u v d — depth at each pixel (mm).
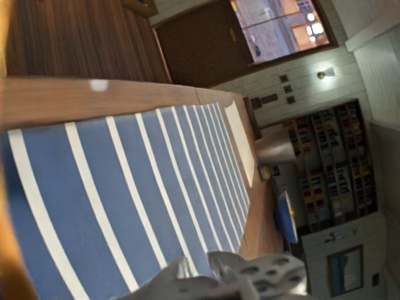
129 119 288
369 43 1902
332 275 2963
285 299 52
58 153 175
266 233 984
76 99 213
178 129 421
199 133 522
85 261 169
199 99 605
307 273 3045
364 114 2539
